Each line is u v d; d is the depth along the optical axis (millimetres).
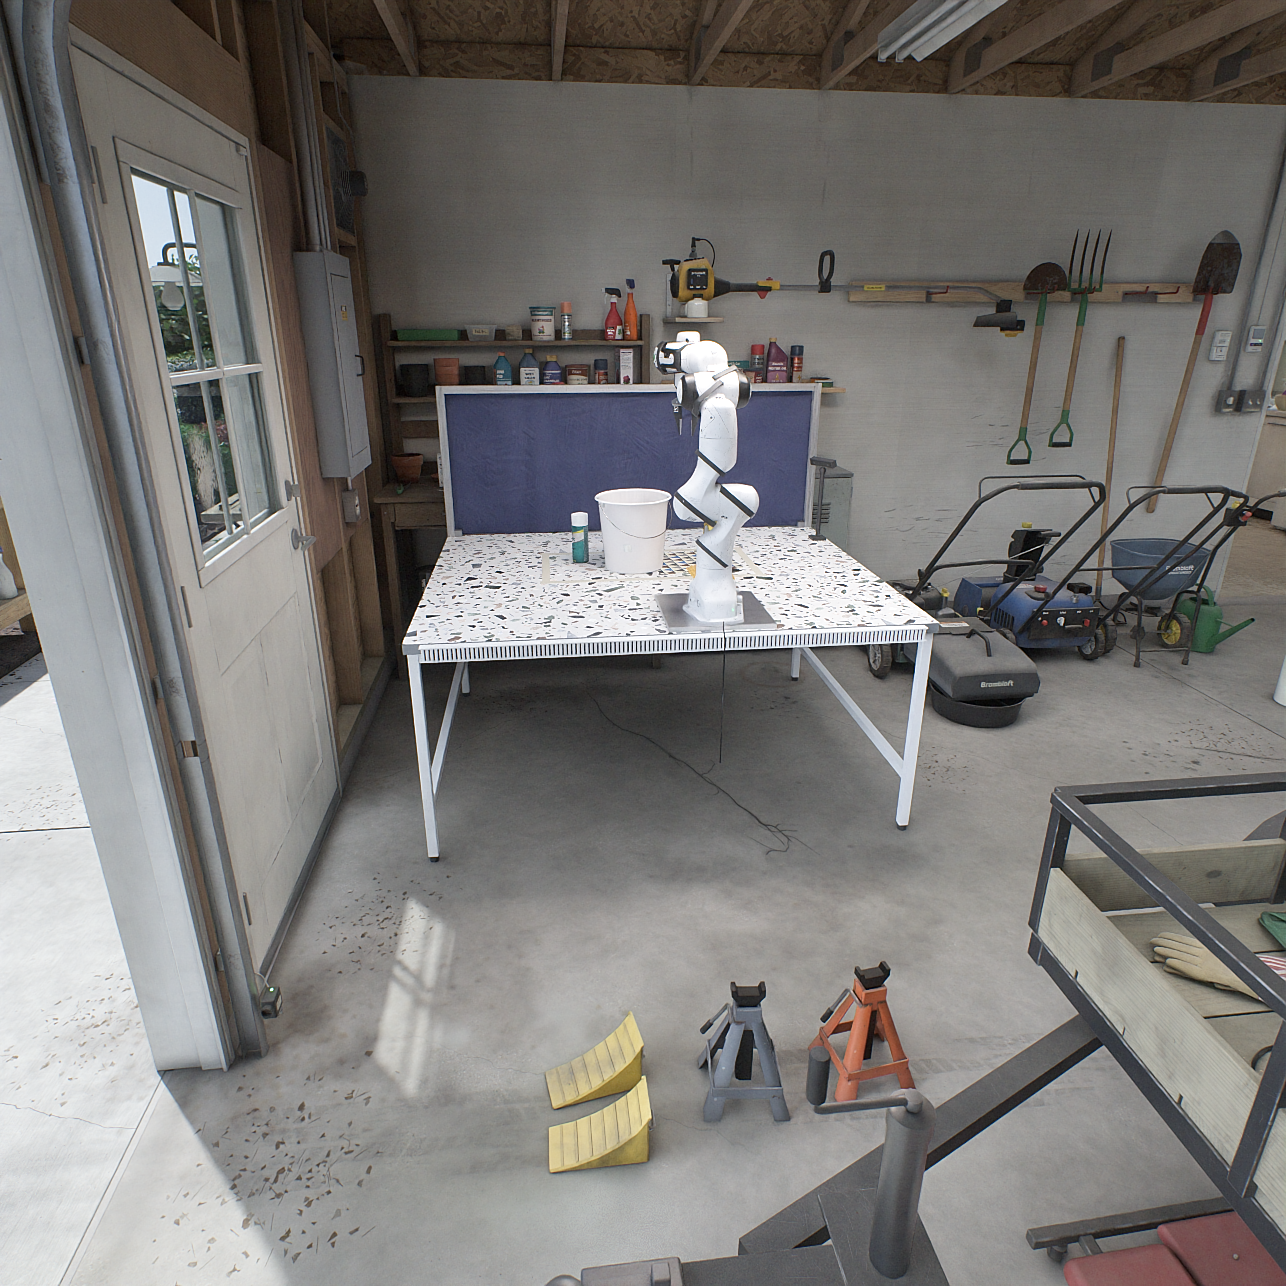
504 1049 1937
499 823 2815
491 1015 2033
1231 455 4663
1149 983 1360
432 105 3634
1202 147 4073
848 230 4014
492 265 3883
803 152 3872
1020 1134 1734
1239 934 1661
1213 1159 1252
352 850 2671
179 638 1556
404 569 4334
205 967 1784
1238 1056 1203
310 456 2760
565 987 2118
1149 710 3641
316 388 2791
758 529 3657
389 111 3623
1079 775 3115
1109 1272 1365
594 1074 1829
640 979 2144
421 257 3836
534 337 3890
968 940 2280
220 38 2095
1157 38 3359
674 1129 1745
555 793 2996
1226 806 2915
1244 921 1697
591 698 3757
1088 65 3777
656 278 3987
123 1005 2062
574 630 2448
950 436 4432
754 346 4067
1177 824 2810
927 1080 1858
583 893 2469
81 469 1411
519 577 2961
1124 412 4500
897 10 2969
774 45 3669
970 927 2330
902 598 2734
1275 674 4016
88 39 1455
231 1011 1910
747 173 3875
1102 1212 1581
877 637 2472
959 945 2262
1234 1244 1423
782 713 3612
